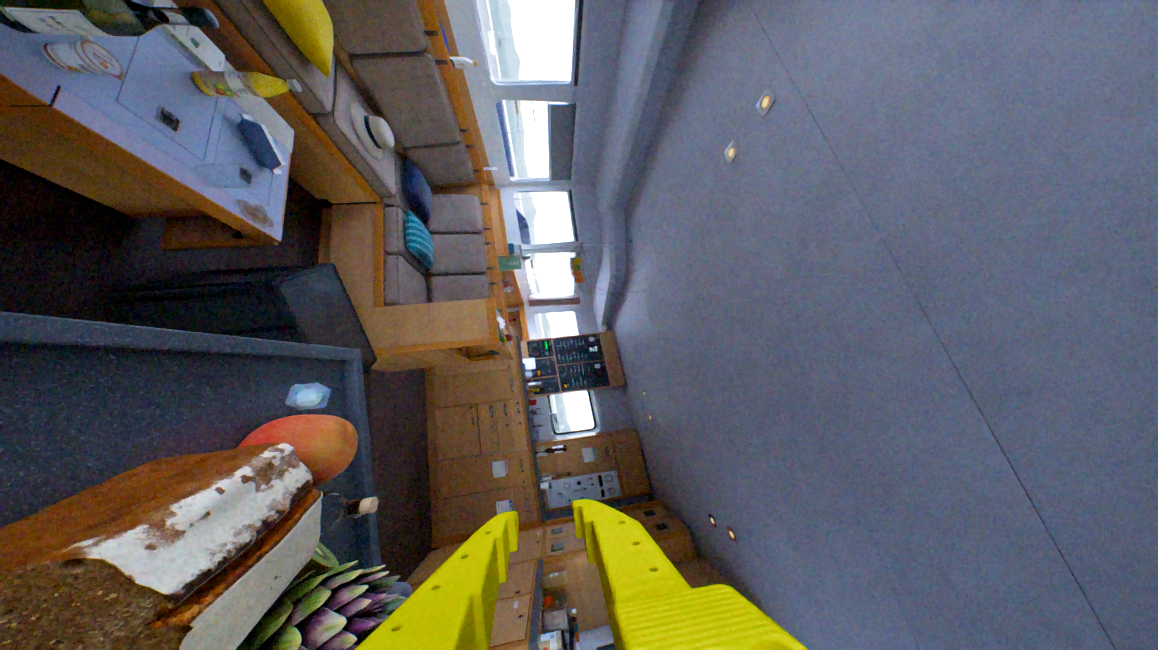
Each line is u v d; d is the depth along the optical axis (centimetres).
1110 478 58.8
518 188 330.0
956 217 73.8
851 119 93.1
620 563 7.4
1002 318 69.2
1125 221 52.9
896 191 84.9
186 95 93.6
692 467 252.8
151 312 106.7
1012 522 73.3
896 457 97.0
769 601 178.4
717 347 188.9
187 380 26.9
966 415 78.4
